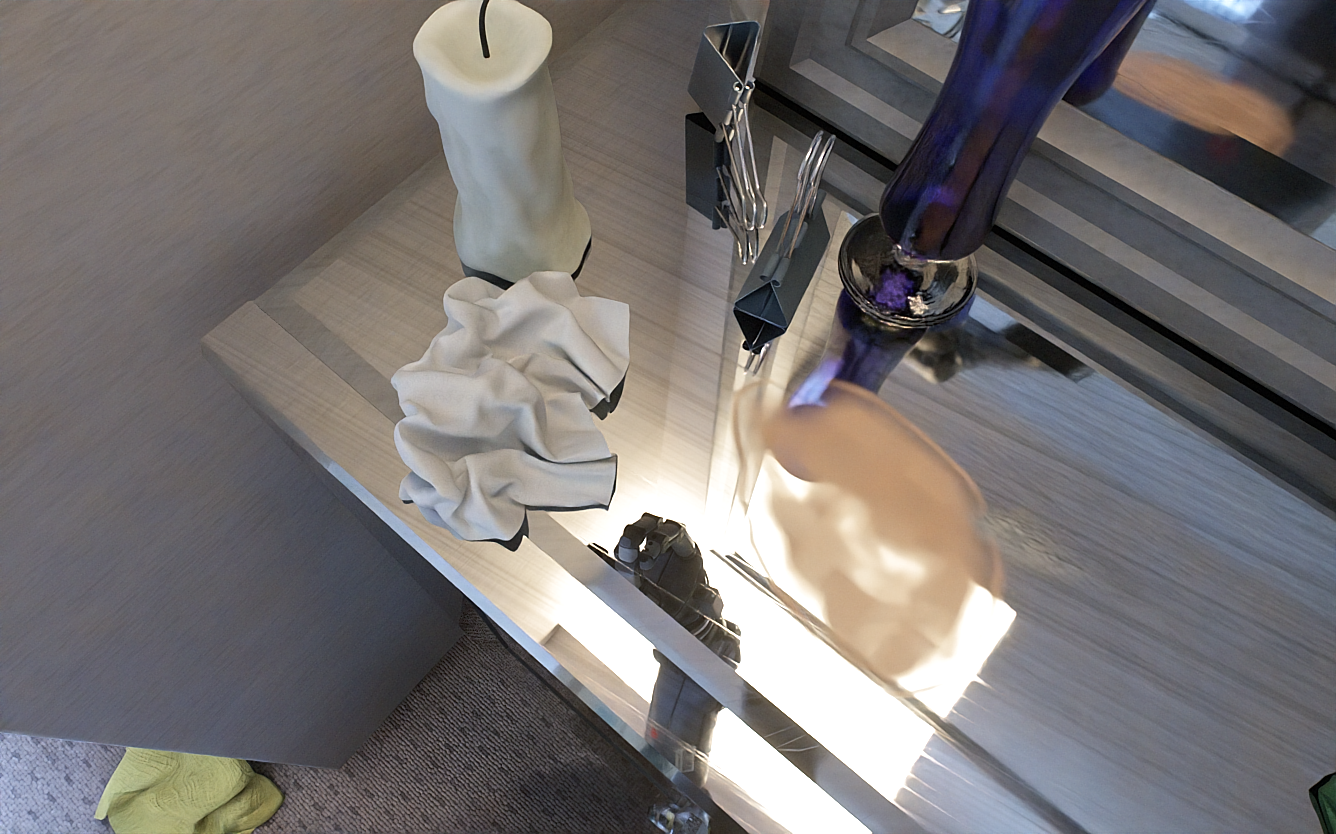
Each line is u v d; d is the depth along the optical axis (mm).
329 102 381
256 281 413
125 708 555
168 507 464
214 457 470
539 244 352
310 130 382
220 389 440
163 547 482
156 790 978
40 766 1013
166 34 303
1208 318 348
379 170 435
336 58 369
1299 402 347
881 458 340
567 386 346
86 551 433
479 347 331
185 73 318
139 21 293
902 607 314
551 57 493
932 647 308
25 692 463
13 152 286
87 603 459
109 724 551
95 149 308
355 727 972
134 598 490
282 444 514
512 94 278
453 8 288
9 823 986
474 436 314
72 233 321
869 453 341
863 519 329
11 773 1009
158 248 356
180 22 304
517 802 1010
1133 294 364
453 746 1035
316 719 853
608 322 356
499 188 316
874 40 370
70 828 985
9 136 282
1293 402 351
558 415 343
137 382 391
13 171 289
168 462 442
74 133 298
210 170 353
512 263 360
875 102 389
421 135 444
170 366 402
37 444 368
